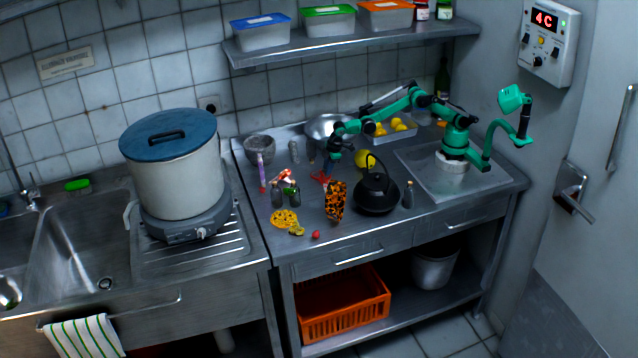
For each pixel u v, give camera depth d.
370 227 1.431
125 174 1.776
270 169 1.747
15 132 1.521
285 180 1.639
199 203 1.379
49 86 1.484
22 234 1.650
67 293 1.587
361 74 1.900
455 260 1.927
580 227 1.259
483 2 1.575
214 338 1.895
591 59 1.060
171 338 1.418
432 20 1.707
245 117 1.839
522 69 1.475
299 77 1.818
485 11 1.581
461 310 2.150
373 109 1.996
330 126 1.923
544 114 1.422
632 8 0.847
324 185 1.623
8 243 1.645
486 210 1.617
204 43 1.613
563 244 1.356
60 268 1.612
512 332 1.743
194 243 1.428
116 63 1.537
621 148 1.026
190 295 1.334
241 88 1.763
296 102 1.877
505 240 1.823
